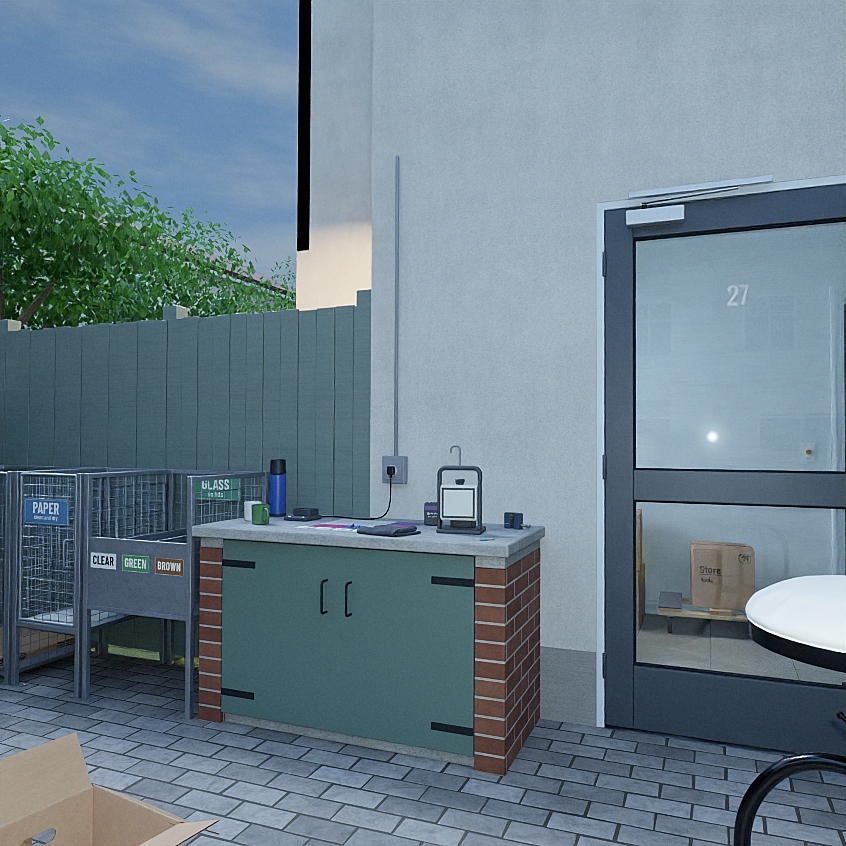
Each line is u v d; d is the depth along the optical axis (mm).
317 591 2739
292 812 2213
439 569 2556
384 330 3269
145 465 3787
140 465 3800
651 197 2845
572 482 2937
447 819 2172
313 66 5844
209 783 2395
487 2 3115
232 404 3587
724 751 2660
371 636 2650
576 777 2449
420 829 2117
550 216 2993
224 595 2899
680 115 2808
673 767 2525
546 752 2644
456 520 2789
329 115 5778
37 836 2067
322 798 2301
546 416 2982
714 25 2767
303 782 2404
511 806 2254
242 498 3553
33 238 7621
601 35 2928
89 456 3935
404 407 3224
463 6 3156
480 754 2483
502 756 2454
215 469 3613
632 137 2874
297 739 2747
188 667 2942
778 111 2677
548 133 3003
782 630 1020
